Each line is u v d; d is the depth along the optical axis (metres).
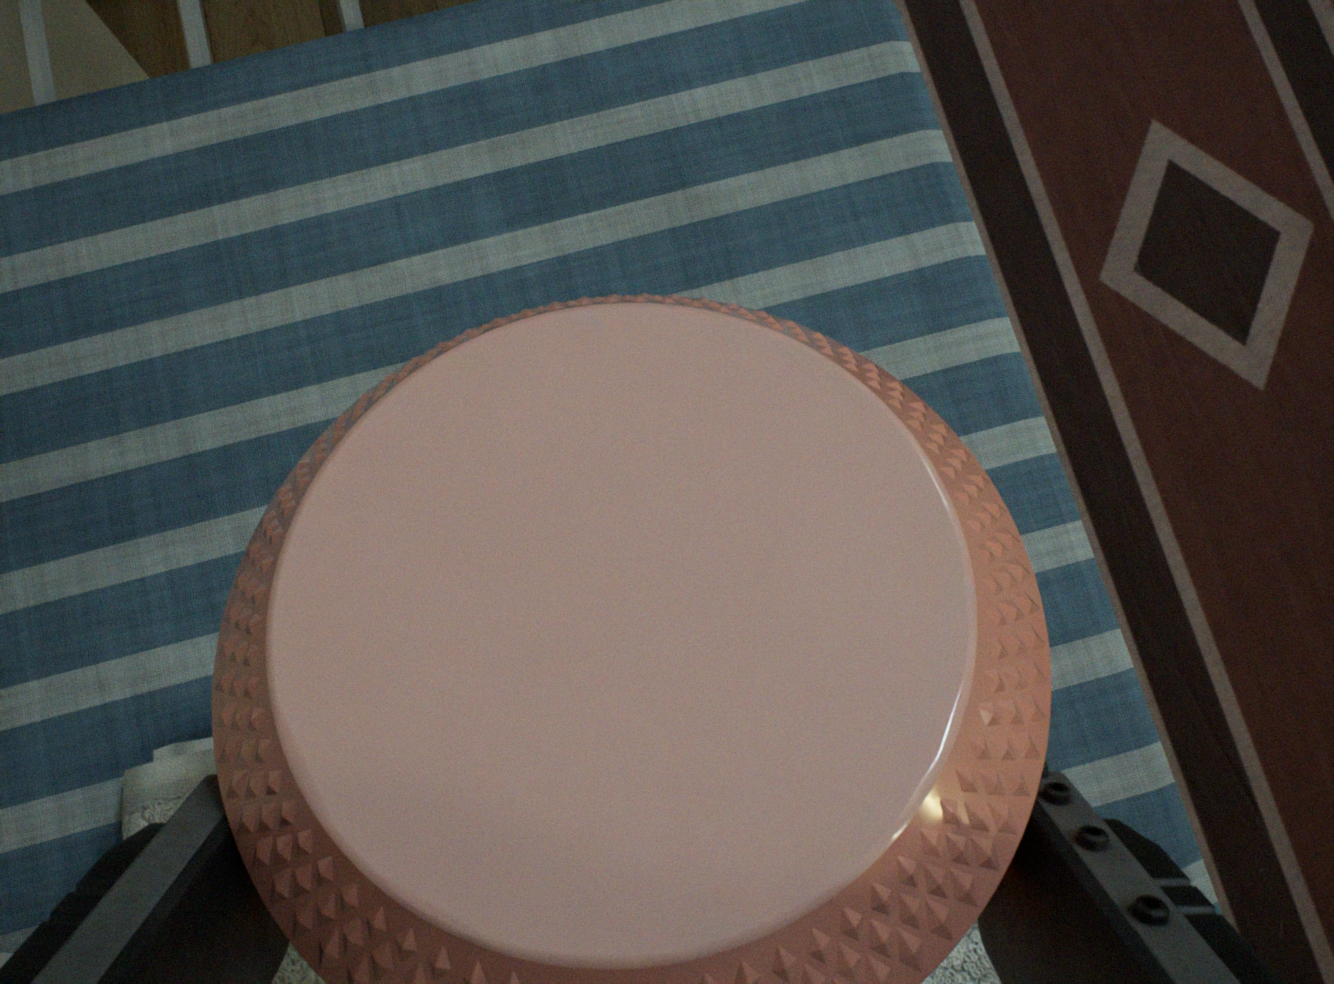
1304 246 1.198
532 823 0.080
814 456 0.095
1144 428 1.155
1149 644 1.107
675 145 0.276
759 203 0.273
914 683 0.084
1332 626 1.110
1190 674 1.100
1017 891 0.098
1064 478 0.260
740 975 0.076
